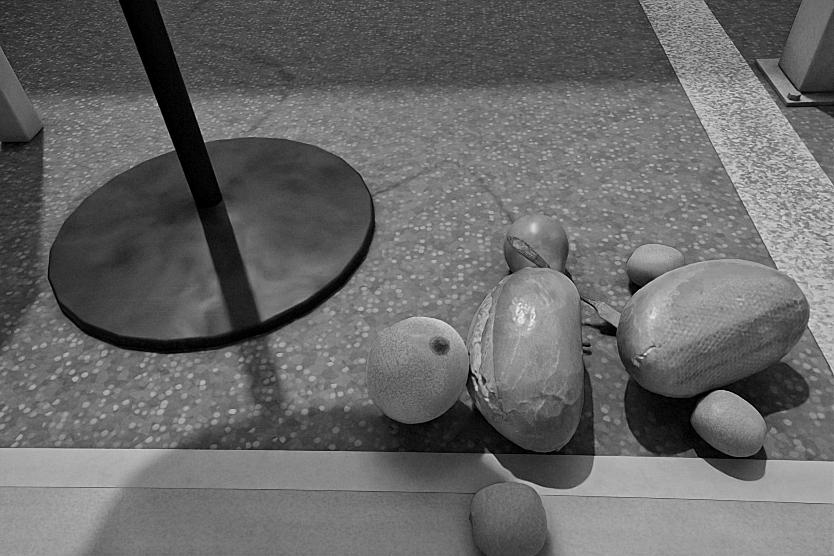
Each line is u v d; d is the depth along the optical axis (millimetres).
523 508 404
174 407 525
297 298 589
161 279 606
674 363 446
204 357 561
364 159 773
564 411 431
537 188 713
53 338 587
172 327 570
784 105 808
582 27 1006
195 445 498
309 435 499
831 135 755
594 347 547
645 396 508
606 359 537
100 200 713
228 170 728
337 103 875
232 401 526
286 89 911
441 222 679
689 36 960
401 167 757
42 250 679
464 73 918
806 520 430
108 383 546
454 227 672
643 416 495
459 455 475
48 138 845
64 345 580
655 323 450
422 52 974
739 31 963
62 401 536
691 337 449
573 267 619
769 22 979
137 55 1016
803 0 806
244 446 495
